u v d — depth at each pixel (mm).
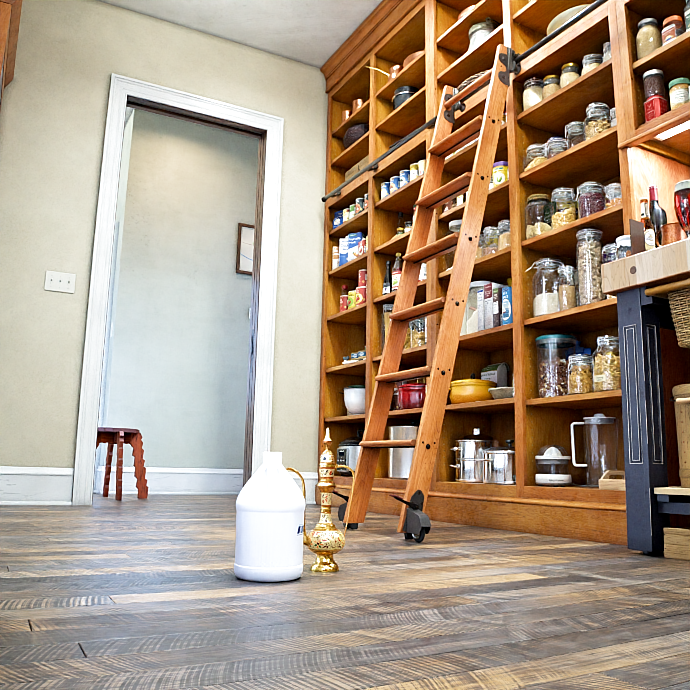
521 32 3135
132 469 4962
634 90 2439
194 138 5589
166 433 5133
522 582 1512
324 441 1698
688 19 2277
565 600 1308
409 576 1578
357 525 2661
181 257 5390
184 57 4326
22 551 1803
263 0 4096
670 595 1355
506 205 3272
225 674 815
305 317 4478
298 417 4350
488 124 2782
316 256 4585
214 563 1713
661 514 2004
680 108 2239
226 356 5453
